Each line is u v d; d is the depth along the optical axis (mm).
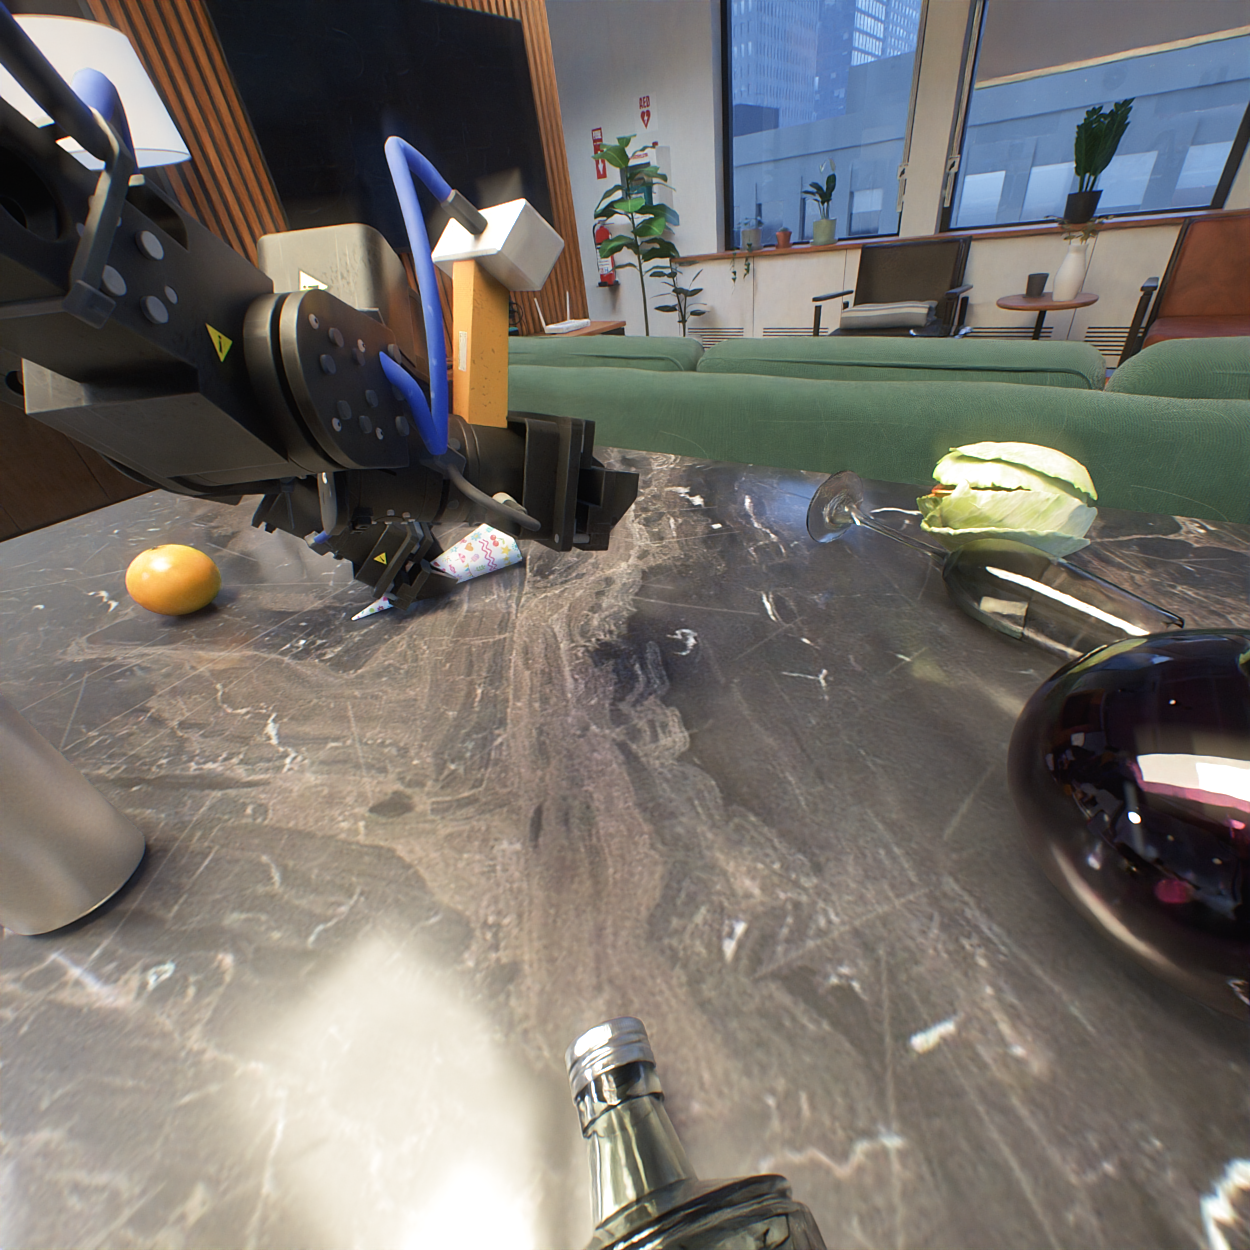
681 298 4362
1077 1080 220
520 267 246
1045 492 420
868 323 2994
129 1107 245
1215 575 474
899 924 274
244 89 1935
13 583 714
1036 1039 232
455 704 439
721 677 433
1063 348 702
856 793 336
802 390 841
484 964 278
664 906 293
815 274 3735
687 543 617
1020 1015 239
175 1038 265
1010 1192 198
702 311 4146
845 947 268
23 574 734
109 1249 209
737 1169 209
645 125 4018
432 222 2568
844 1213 198
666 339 1024
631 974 268
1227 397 612
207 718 456
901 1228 193
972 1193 198
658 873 308
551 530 309
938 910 277
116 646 562
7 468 2642
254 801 379
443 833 343
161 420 157
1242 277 2446
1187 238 2515
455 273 281
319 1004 271
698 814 336
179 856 349
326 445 183
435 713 433
